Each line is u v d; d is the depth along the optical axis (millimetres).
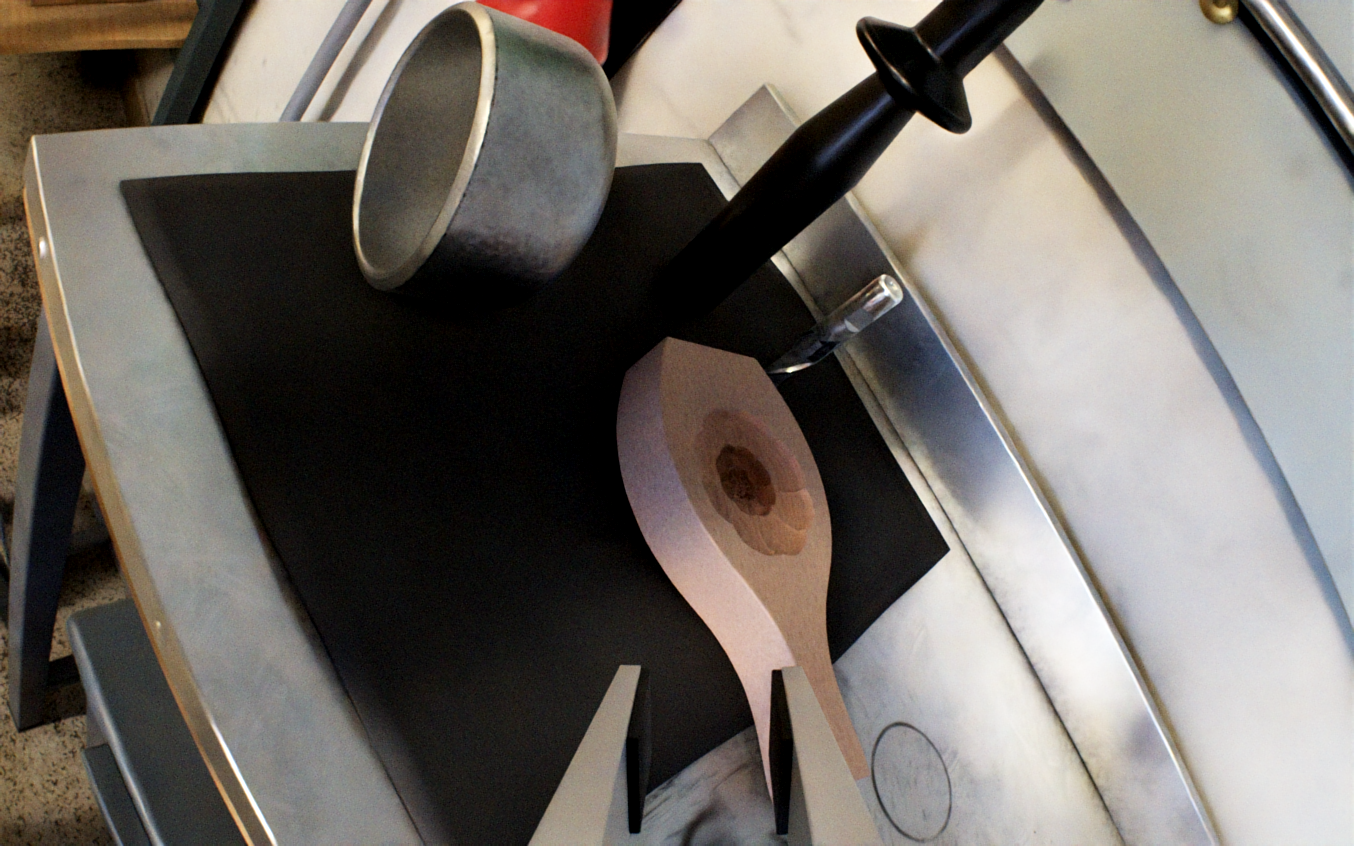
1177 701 512
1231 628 484
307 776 245
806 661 362
